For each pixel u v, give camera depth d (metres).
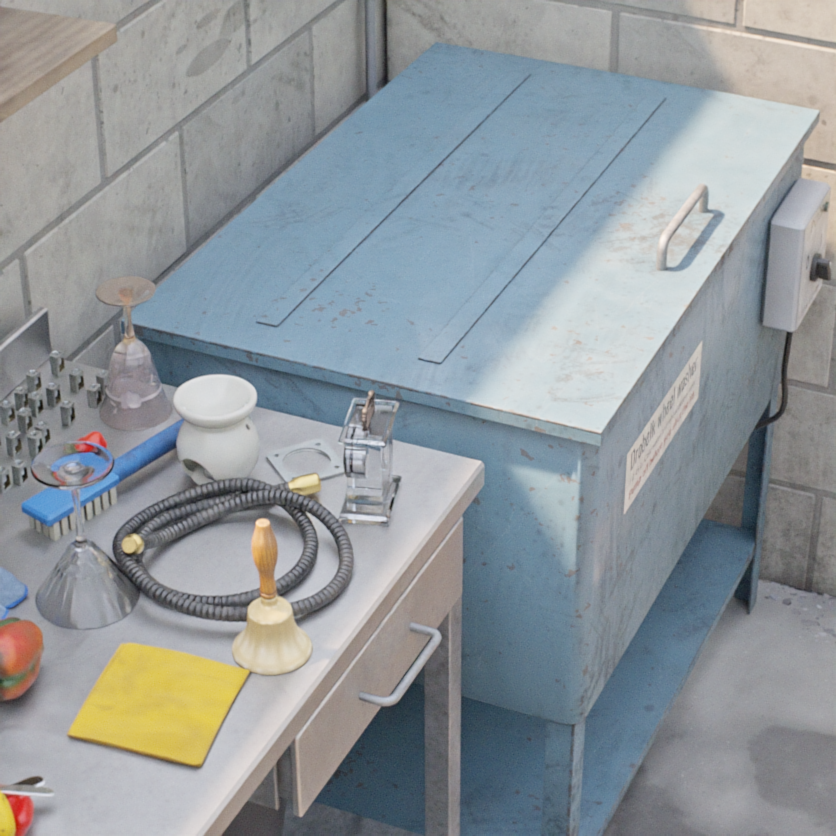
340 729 2.231
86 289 2.797
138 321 2.658
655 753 3.350
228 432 2.379
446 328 2.632
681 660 3.309
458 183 2.974
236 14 3.009
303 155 3.327
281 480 2.437
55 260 2.708
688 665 3.298
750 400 3.214
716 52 3.257
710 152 3.058
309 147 3.343
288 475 2.438
